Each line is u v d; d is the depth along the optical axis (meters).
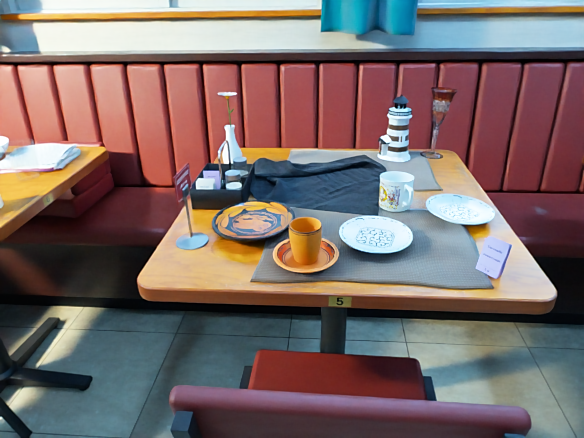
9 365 1.474
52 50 1.789
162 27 1.715
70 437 1.327
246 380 0.981
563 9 1.556
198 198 1.018
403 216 0.982
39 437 1.329
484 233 0.916
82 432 1.341
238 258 0.847
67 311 1.847
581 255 1.471
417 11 1.593
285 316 1.797
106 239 1.577
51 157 1.312
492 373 1.518
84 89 1.756
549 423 1.343
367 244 0.860
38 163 1.272
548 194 1.753
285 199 1.066
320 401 0.446
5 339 1.705
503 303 0.728
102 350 1.644
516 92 1.644
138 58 1.678
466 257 0.831
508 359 1.573
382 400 0.446
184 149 1.823
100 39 1.754
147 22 1.710
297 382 0.939
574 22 1.604
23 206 1.066
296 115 1.734
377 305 0.750
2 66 1.750
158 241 1.565
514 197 1.734
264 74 1.683
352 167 1.249
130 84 1.738
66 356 1.620
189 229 0.887
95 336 1.711
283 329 1.729
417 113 1.697
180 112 1.764
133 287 1.731
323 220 0.973
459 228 0.930
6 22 1.748
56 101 1.790
